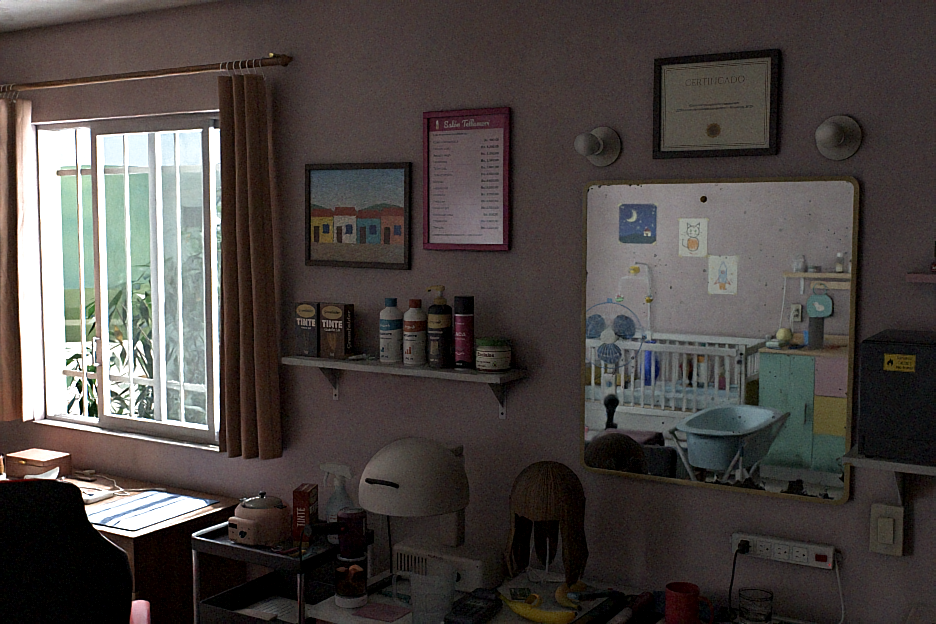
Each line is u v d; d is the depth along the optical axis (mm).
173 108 3574
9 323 3921
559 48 2814
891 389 2135
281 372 3407
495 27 2910
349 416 3274
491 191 2944
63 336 4180
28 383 3949
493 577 2880
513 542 2732
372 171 3151
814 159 2491
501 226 2935
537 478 2610
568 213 2835
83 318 4091
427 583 2927
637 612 2535
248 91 3196
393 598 2829
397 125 3103
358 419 3257
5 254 3889
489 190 2947
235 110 3221
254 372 3321
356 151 3187
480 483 3042
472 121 2959
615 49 2731
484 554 2889
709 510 2688
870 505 2481
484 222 2963
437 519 3129
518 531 2736
